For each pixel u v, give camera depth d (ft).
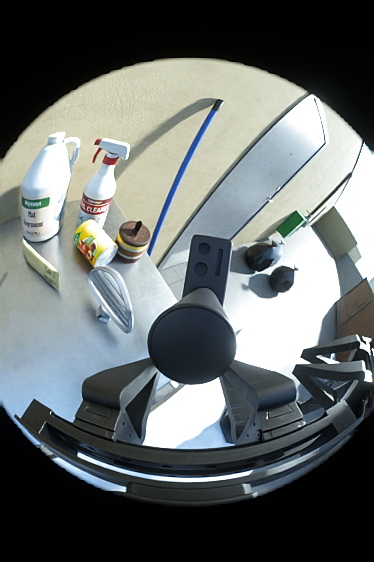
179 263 6.127
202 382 0.336
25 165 0.702
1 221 0.887
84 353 1.004
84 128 0.892
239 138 2.161
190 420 1.190
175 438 1.029
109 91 0.595
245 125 1.868
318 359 0.468
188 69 0.589
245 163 2.957
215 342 0.334
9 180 0.638
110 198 1.331
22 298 0.869
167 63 0.427
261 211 6.303
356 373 0.224
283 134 2.315
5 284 0.786
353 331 9.366
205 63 0.488
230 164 2.794
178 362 0.340
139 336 1.294
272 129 2.050
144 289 1.527
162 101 1.040
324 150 3.536
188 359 0.339
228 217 5.087
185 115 1.379
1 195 0.660
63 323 1.016
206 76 0.750
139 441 0.220
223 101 1.211
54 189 0.866
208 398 1.388
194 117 1.460
